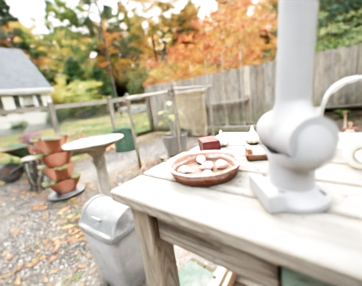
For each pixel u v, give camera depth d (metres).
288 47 0.254
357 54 3.123
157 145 4.450
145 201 0.363
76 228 1.700
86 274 1.209
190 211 0.311
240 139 0.719
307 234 0.232
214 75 4.652
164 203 0.346
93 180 2.802
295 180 0.279
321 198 0.273
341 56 3.227
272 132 0.284
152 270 0.473
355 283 0.182
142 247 0.473
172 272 0.494
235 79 4.377
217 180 0.379
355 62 3.147
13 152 3.031
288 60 0.257
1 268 1.360
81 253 1.391
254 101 4.253
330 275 0.194
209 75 4.729
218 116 4.870
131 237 1.002
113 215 0.961
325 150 0.233
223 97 4.661
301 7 0.237
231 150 0.601
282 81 0.269
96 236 0.960
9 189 2.905
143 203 0.362
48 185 2.204
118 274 0.986
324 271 0.196
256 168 0.442
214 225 0.272
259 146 0.607
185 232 0.389
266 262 0.294
